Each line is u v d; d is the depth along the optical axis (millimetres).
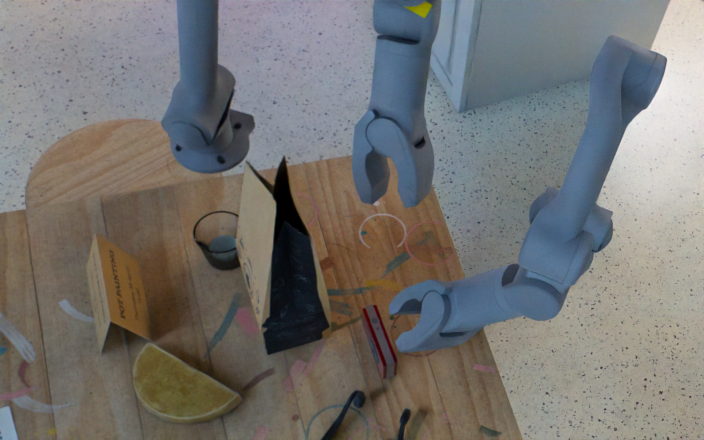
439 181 2263
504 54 2262
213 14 1054
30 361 1089
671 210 2425
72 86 2109
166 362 1106
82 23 2201
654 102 2605
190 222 1235
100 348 1112
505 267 1037
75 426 1067
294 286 1068
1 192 1936
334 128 2254
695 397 2161
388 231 1314
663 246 2358
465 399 1220
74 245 1175
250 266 1085
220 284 1204
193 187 1263
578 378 2100
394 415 1181
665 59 982
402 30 1026
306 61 2332
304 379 1172
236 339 1173
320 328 1167
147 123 1618
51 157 1534
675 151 2534
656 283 2294
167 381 1095
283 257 1018
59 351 1104
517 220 2271
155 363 1102
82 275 1158
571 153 2426
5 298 1117
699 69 2726
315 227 1285
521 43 2260
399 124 1059
